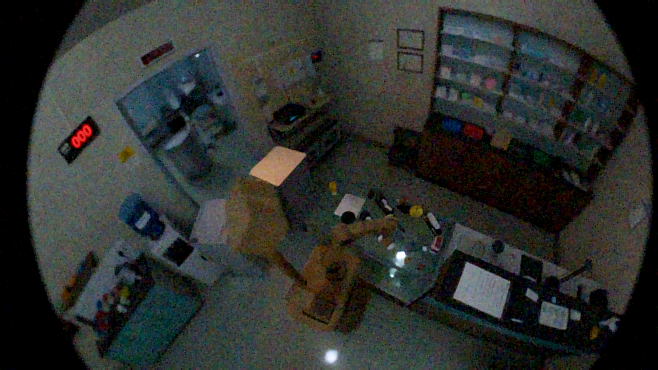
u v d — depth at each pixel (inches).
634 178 18.91
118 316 34.09
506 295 27.60
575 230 50.36
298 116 92.71
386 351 54.64
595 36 19.39
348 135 138.09
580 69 31.01
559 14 25.93
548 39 35.21
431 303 44.47
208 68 181.20
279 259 27.12
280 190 69.61
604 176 36.65
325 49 98.53
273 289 75.20
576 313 17.98
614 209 27.97
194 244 55.58
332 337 60.52
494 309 26.62
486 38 51.94
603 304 17.91
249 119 83.36
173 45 41.54
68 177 24.56
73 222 27.19
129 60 32.43
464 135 75.02
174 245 59.54
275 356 56.01
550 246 64.00
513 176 67.66
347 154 126.67
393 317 62.94
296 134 113.47
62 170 22.19
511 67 48.16
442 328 56.41
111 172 38.98
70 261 24.98
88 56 19.76
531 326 21.63
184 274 74.75
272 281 77.68
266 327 64.13
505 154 64.80
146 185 52.07
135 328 37.89
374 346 56.56
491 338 41.99
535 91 50.33
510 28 43.03
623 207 23.23
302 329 63.33
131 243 49.47
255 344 59.15
